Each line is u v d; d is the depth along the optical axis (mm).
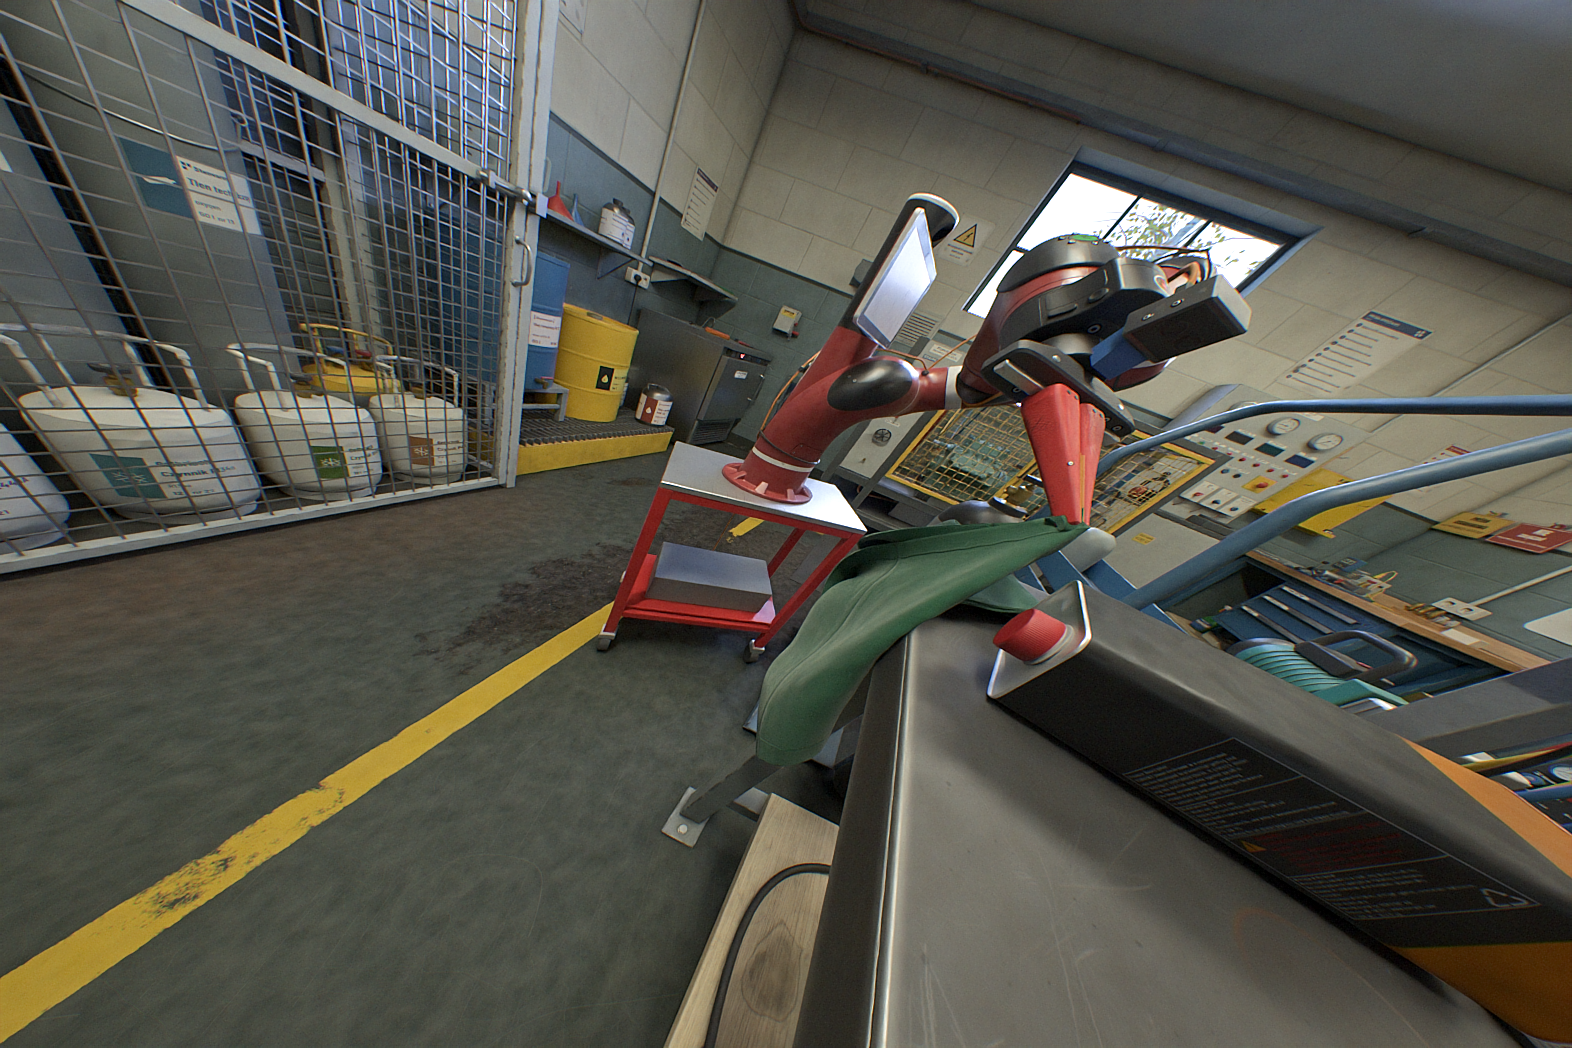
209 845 512
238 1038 410
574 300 1891
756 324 2642
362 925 500
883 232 2199
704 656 1098
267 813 554
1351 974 130
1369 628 1721
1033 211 2008
